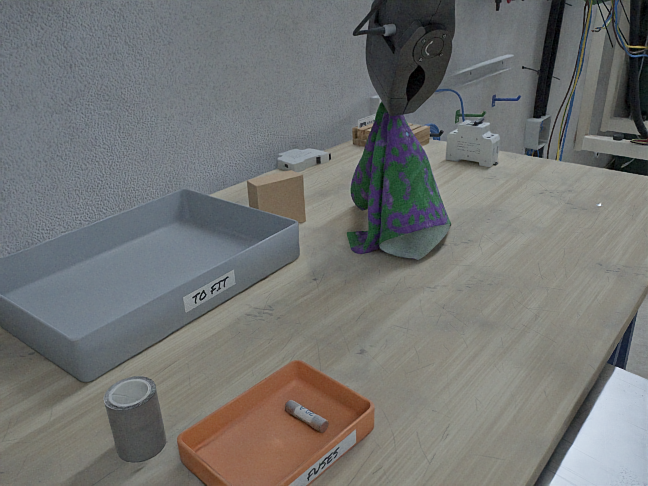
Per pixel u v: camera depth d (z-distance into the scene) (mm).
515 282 641
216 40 904
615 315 577
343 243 745
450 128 1595
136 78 814
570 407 462
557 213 809
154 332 551
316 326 576
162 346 554
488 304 602
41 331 519
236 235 769
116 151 819
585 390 488
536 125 2012
